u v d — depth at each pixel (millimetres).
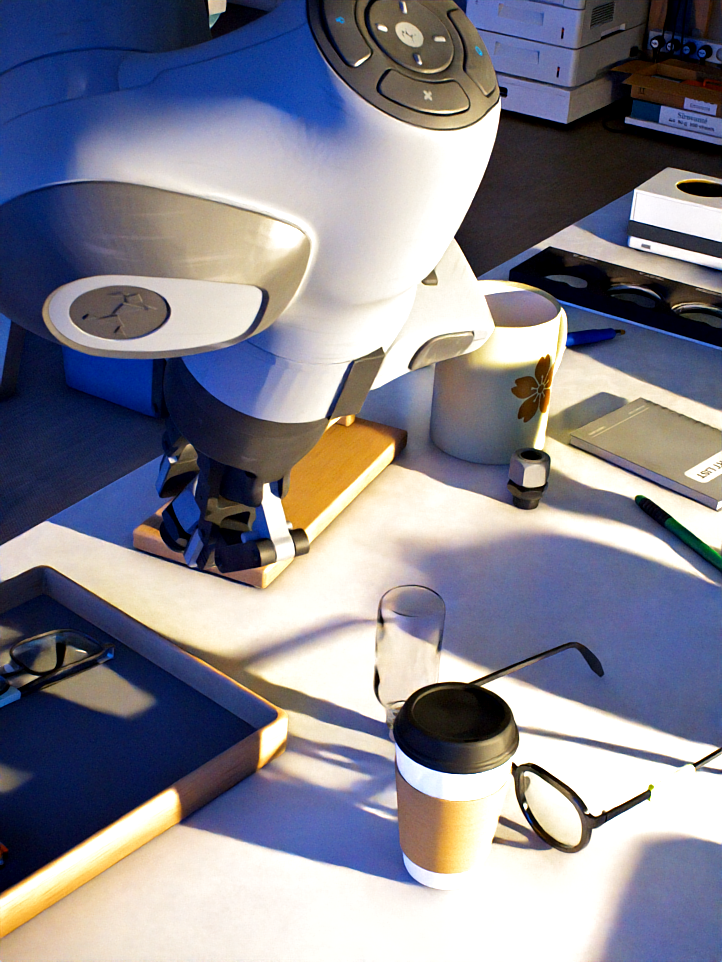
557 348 1350
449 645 1056
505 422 1259
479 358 1234
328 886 855
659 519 1205
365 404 1361
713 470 1269
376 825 899
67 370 2996
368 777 935
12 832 868
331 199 503
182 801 885
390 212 510
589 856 886
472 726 812
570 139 4569
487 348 1228
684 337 1516
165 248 489
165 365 741
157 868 860
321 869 866
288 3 492
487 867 874
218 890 848
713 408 1390
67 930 818
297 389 601
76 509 1184
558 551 1168
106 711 964
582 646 1004
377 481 1245
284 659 1033
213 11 2979
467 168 510
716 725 996
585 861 882
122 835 853
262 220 501
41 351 3150
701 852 894
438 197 512
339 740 964
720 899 862
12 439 2827
